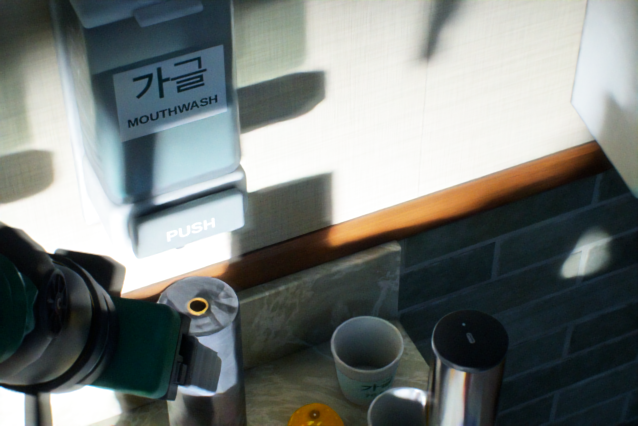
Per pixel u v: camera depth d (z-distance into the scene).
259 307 1.186
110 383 0.733
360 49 1.065
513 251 1.318
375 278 1.226
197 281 1.039
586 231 1.346
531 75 1.165
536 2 1.111
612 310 1.459
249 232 1.147
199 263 1.147
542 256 1.342
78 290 0.658
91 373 0.718
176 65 0.887
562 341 1.456
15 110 0.967
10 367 0.613
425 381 1.227
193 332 1.005
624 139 1.128
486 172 1.223
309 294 1.202
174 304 1.024
